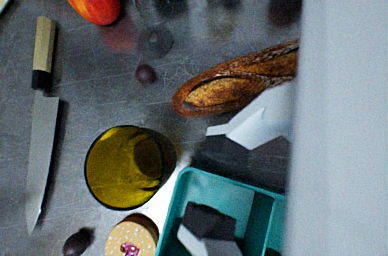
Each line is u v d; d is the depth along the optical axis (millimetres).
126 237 190
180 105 189
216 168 203
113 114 228
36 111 232
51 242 215
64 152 229
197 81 179
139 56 235
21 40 263
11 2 276
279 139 199
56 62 250
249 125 60
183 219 64
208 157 206
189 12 236
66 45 252
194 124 213
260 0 225
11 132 243
